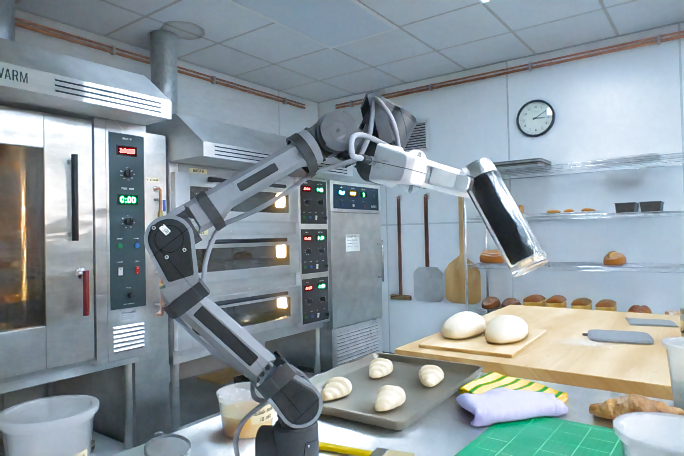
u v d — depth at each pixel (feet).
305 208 12.375
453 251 15.056
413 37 12.307
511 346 5.184
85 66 7.603
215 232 2.366
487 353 4.977
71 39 11.073
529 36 12.401
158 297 9.303
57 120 7.479
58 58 7.328
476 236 14.636
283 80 15.482
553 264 12.562
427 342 5.459
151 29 11.509
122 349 8.183
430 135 15.511
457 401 3.509
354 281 14.912
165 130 9.579
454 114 15.048
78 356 7.627
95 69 7.710
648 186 12.110
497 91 14.283
